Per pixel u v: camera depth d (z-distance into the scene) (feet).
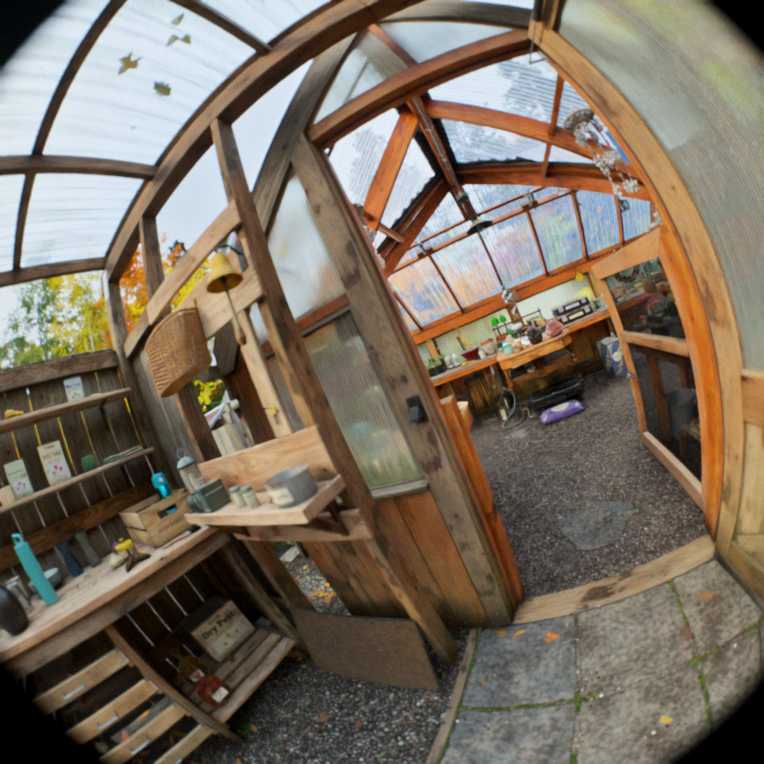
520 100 3.487
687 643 0.937
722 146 0.669
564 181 5.319
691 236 1.441
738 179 0.695
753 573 0.796
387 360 2.758
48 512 1.958
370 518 2.442
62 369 2.845
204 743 1.047
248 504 2.209
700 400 2.297
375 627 2.549
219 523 2.243
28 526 1.531
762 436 1.068
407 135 4.776
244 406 3.661
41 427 2.319
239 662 2.611
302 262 3.035
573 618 2.318
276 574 3.213
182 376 2.495
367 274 2.694
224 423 6.651
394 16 1.934
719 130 0.606
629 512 3.471
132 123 1.955
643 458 4.482
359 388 3.026
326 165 2.855
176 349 2.434
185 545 2.548
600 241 9.733
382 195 5.198
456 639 2.875
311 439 2.306
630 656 1.318
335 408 3.172
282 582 3.218
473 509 2.827
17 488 1.469
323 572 3.675
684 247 1.703
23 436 1.967
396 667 2.346
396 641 2.403
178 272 2.687
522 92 3.236
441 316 13.066
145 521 2.521
